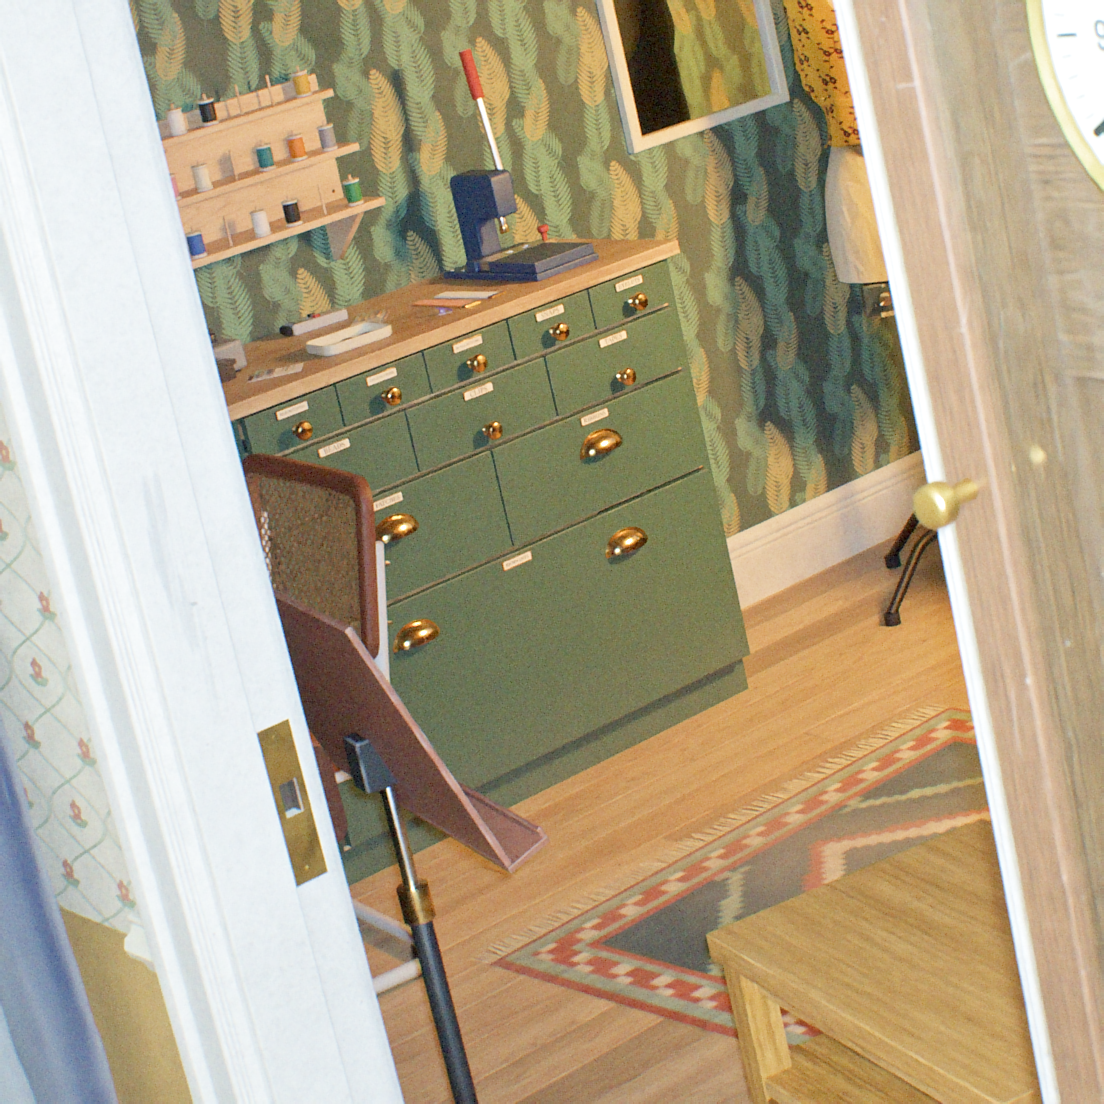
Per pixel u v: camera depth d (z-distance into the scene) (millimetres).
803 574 6273
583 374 5343
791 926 3219
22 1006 2687
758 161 6162
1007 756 1418
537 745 5318
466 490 5193
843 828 4877
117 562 2464
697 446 5518
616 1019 4362
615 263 5364
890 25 1326
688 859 4895
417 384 5118
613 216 5929
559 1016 4416
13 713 2752
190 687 2495
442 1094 4240
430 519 5148
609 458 5389
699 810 5113
